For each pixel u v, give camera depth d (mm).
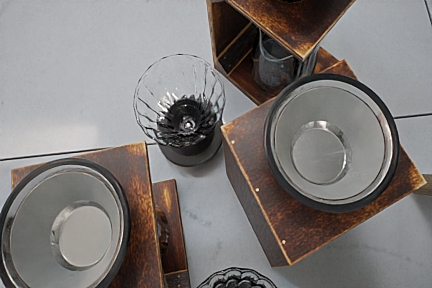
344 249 519
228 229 536
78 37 649
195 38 635
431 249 513
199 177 562
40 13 669
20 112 611
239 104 594
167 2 661
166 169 568
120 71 624
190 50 629
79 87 619
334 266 513
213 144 545
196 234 537
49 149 589
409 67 597
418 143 559
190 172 565
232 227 537
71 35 651
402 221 526
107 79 621
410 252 513
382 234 523
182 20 648
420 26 618
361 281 506
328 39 621
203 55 625
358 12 633
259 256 523
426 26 618
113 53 635
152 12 656
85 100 611
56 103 613
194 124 547
